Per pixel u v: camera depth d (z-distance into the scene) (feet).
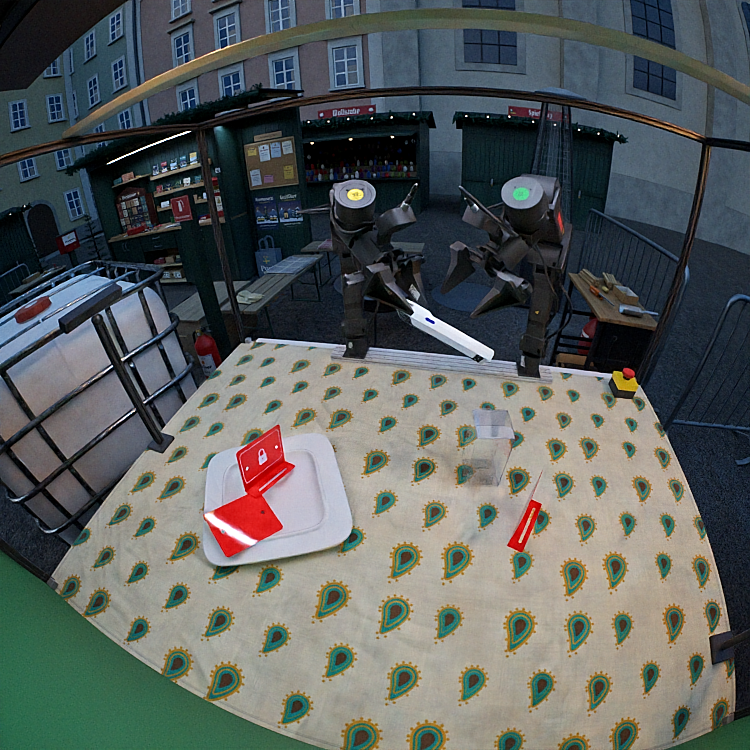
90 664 0.659
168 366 4.077
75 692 0.389
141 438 3.977
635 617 1.282
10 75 0.945
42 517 2.820
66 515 3.007
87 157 9.940
